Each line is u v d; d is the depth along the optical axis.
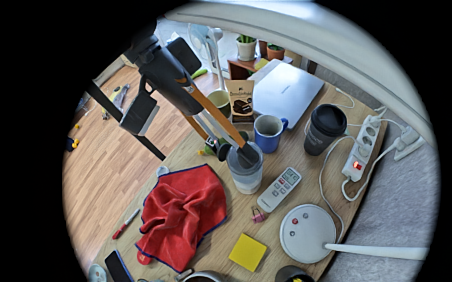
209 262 0.404
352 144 0.503
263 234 0.424
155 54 0.138
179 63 0.162
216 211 0.440
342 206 0.440
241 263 0.394
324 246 0.377
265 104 0.538
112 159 1.355
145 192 0.469
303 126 0.527
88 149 1.421
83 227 1.138
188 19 0.073
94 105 1.672
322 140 0.393
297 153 0.495
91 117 1.594
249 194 0.459
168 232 0.426
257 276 0.390
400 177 0.325
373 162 0.463
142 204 0.457
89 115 1.613
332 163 0.483
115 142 1.420
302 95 0.551
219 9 0.058
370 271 0.250
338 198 0.448
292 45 0.055
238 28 0.062
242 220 0.437
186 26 2.249
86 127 1.542
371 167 0.466
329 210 0.438
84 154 1.403
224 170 0.484
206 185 0.458
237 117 0.494
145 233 0.411
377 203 0.375
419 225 0.196
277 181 0.450
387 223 0.288
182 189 0.466
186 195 0.457
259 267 0.398
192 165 0.492
